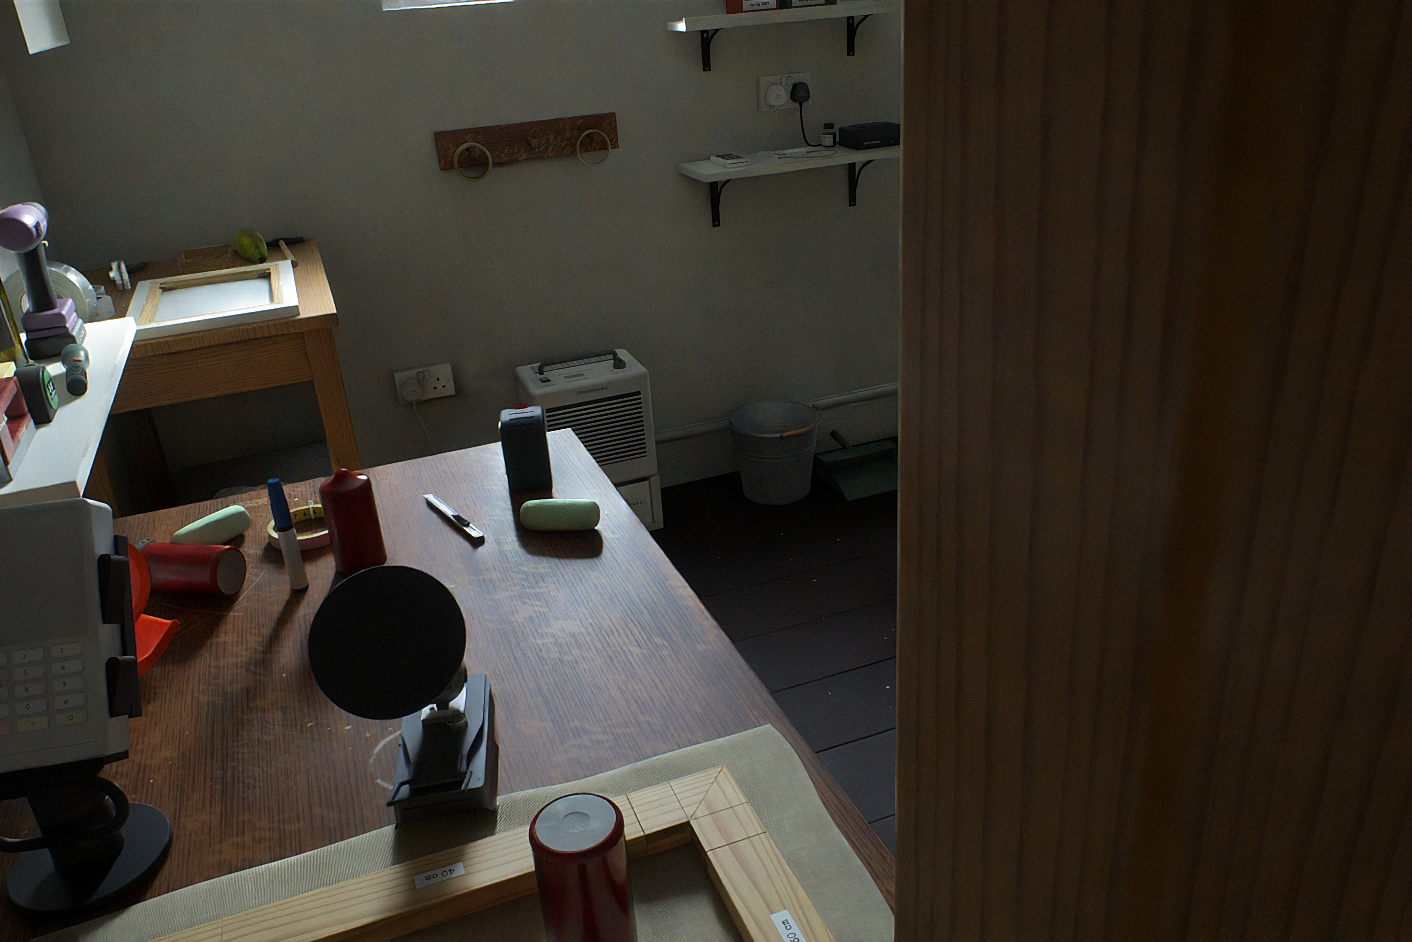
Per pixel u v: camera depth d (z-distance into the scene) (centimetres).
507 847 70.5
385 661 63.7
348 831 75.6
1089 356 8.5
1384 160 7.1
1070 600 9.4
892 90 308.9
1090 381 8.6
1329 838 9.9
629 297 303.6
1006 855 11.4
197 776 82.0
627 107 284.4
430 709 81.0
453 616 64.7
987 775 11.4
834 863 69.8
